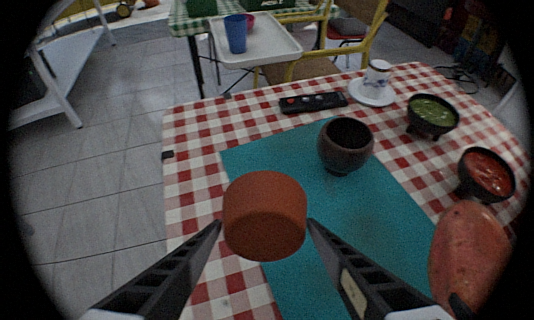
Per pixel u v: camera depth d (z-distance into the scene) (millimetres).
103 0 2976
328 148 347
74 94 1903
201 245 121
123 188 1258
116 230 1094
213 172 418
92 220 1125
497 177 342
